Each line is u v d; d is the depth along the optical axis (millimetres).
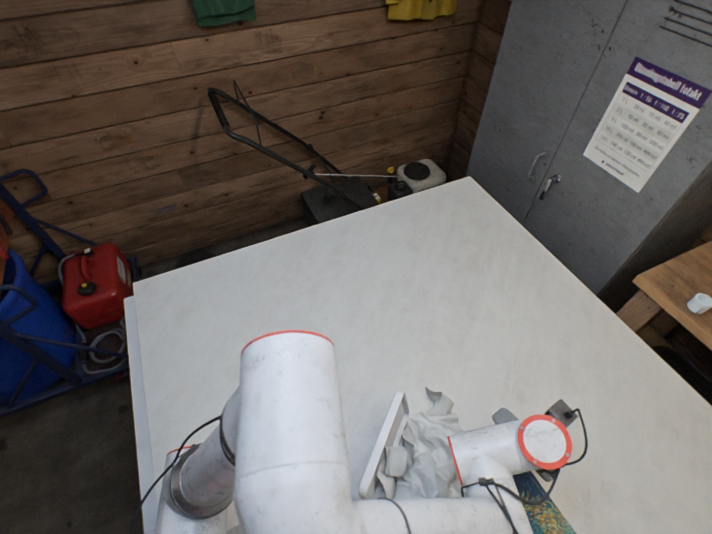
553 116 1269
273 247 1293
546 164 1361
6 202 1585
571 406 949
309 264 1245
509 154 1511
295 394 385
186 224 2145
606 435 905
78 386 1618
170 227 2115
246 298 1160
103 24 1384
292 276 1213
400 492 779
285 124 1968
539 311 1127
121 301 1736
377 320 1109
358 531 357
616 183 1146
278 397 382
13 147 1537
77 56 1425
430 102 2265
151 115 1667
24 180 1637
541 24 1198
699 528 789
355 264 1244
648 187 1064
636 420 927
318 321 1107
